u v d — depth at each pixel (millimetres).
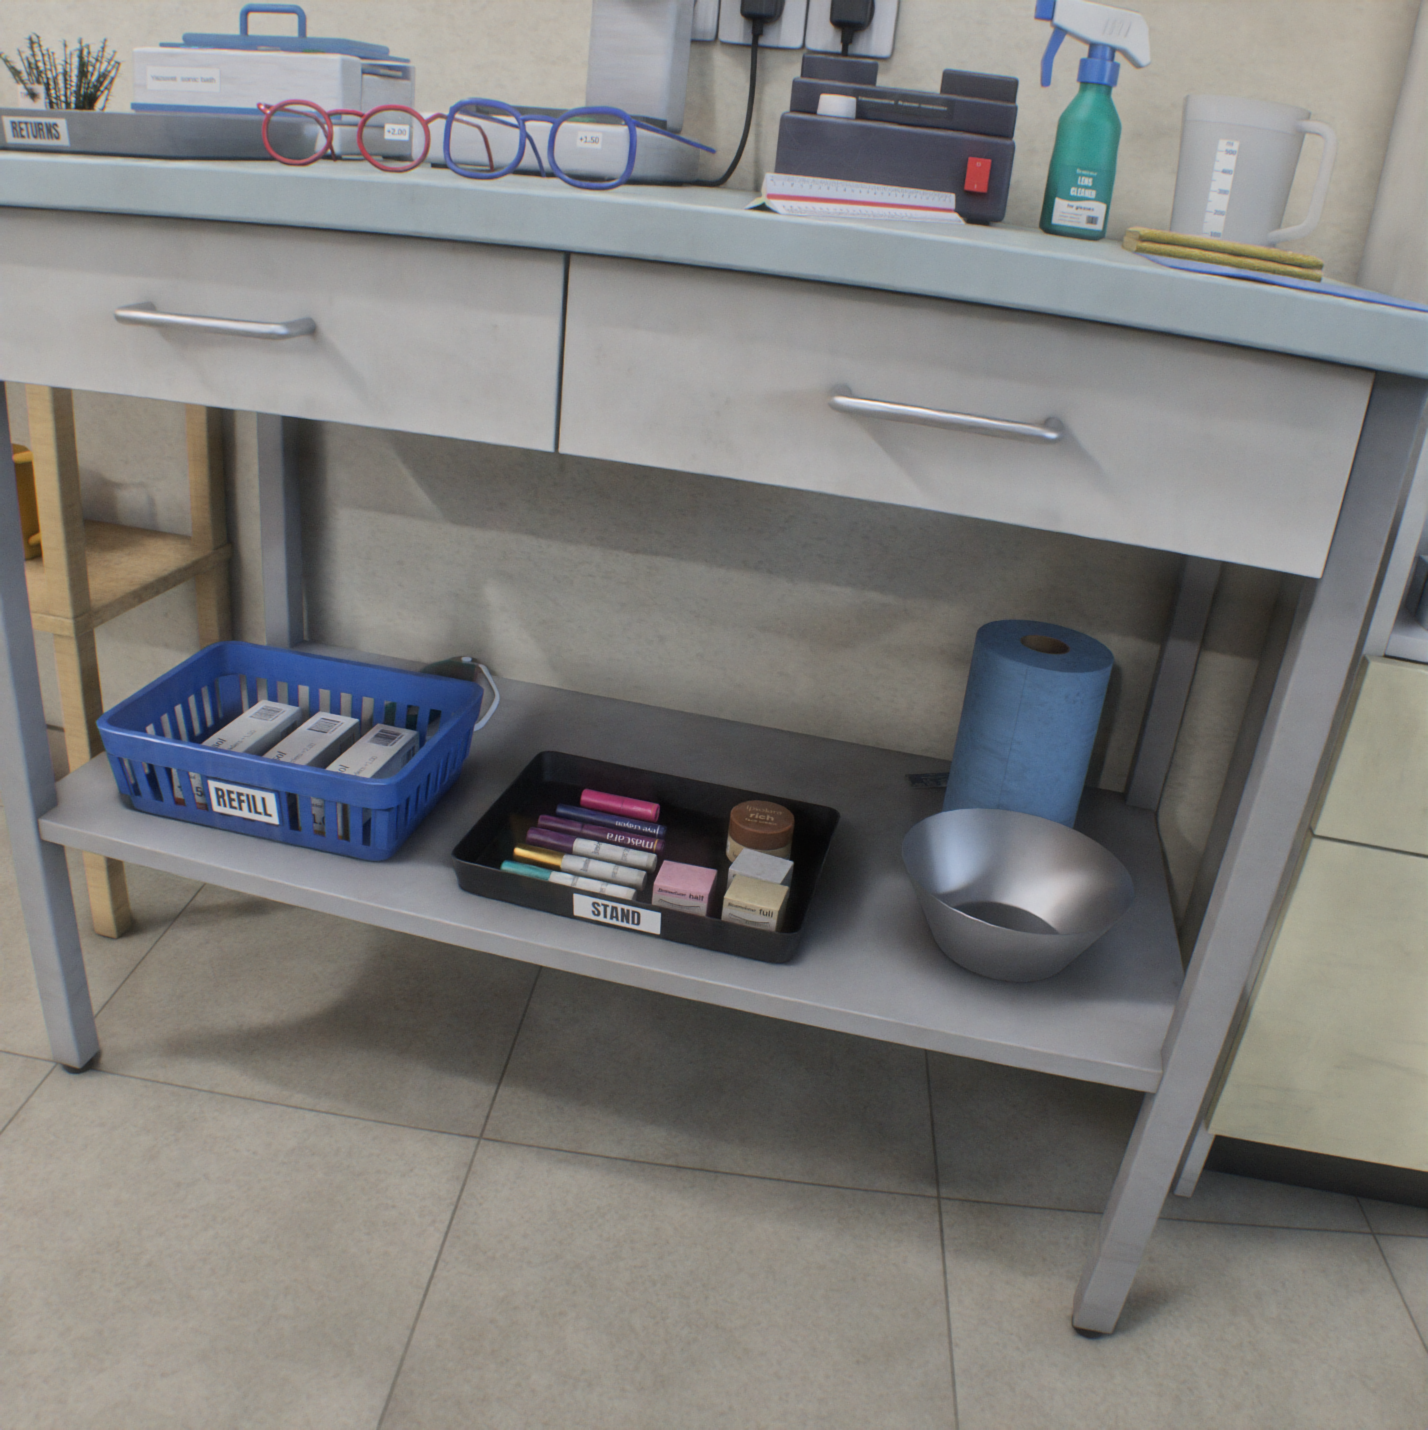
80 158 751
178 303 807
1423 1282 1092
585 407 776
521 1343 961
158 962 1347
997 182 943
